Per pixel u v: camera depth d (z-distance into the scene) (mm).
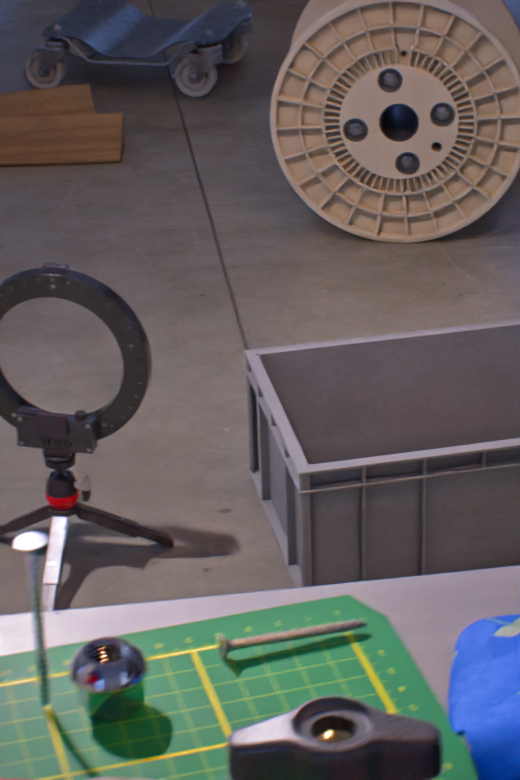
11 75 3731
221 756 520
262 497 2097
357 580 1918
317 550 1891
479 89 2716
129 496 2138
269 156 3215
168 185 3096
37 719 538
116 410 1898
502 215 2923
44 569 1997
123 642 540
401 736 481
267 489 2093
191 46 3880
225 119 3414
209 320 2585
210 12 3674
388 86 2732
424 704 539
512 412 2192
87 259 2806
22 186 3117
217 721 535
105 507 2116
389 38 2698
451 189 2793
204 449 2238
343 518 1880
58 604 1932
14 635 584
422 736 483
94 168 3187
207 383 2403
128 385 1881
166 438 2267
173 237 2878
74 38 3540
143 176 3141
